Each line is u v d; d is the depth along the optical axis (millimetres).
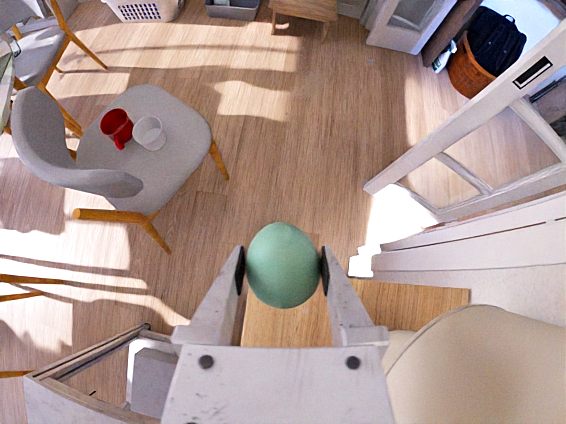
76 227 1150
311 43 1529
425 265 657
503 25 1096
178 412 78
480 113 569
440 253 601
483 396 123
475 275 483
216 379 91
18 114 446
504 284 397
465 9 1082
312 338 425
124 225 1185
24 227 1103
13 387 888
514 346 140
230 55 1443
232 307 161
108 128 734
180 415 77
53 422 340
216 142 1320
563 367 93
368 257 1052
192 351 101
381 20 1350
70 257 1116
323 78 1476
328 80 1477
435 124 1511
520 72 400
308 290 185
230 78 1408
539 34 1166
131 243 1173
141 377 837
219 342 121
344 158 1380
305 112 1411
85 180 437
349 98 1466
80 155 764
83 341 1041
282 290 177
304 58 1494
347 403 82
